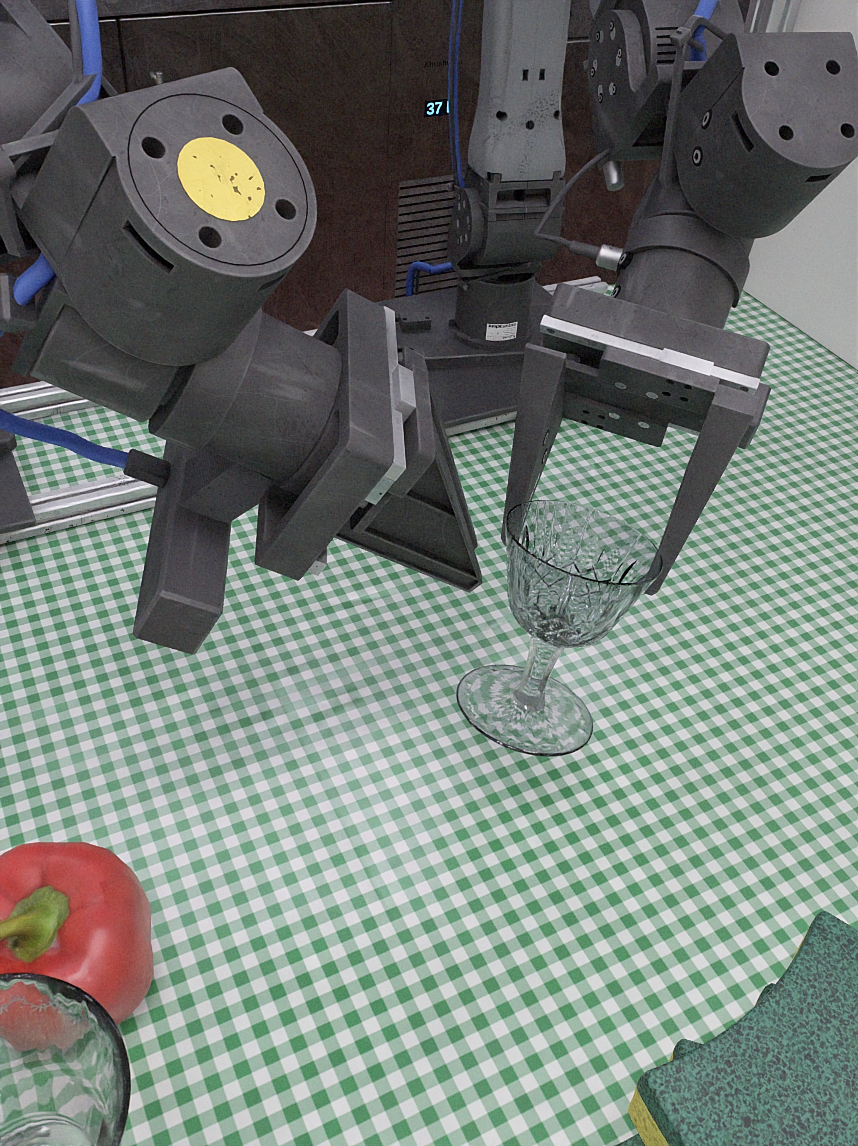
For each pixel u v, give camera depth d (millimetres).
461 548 450
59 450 768
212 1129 433
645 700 623
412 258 2178
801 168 420
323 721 596
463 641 650
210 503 420
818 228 923
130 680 610
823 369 924
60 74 347
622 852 544
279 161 309
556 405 494
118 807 545
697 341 464
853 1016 288
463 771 576
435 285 2248
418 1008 476
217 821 543
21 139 319
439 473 419
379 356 402
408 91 1944
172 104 294
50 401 792
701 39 474
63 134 289
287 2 1738
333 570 690
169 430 373
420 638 649
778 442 834
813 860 547
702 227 481
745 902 527
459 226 785
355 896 516
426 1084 452
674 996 488
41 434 416
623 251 506
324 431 382
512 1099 449
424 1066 457
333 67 1845
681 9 493
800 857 548
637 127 500
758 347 460
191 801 551
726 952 506
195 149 294
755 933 514
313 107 1874
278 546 388
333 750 581
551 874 532
